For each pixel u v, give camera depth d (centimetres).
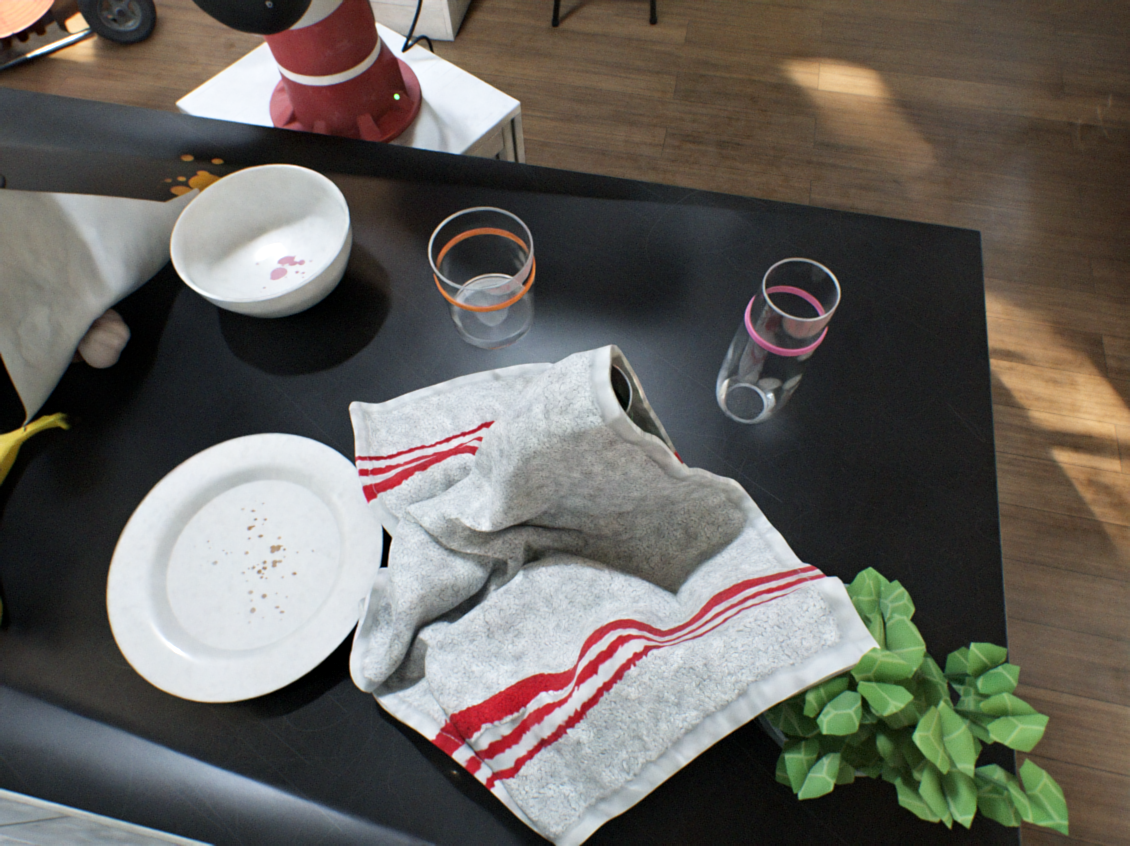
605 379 37.5
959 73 208.5
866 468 54.6
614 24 220.7
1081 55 211.4
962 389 57.6
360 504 51.9
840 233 65.1
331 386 58.5
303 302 57.3
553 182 68.4
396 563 46.5
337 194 59.5
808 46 214.8
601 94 206.5
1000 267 176.3
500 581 48.7
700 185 189.9
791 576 36.5
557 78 209.8
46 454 56.0
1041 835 121.5
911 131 198.0
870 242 64.6
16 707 47.6
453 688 41.7
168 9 227.0
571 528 49.2
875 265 63.4
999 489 149.9
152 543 50.9
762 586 36.2
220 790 45.2
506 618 44.6
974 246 64.2
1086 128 197.7
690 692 33.0
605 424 37.6
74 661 48.9
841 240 64.7
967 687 33.0
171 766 45.8
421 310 61.8
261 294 61.6
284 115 91.4
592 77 209.8
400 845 43.7
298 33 79.2
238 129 72.3
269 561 51.2
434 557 46.9
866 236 64.9
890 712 28.3
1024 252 178.3
